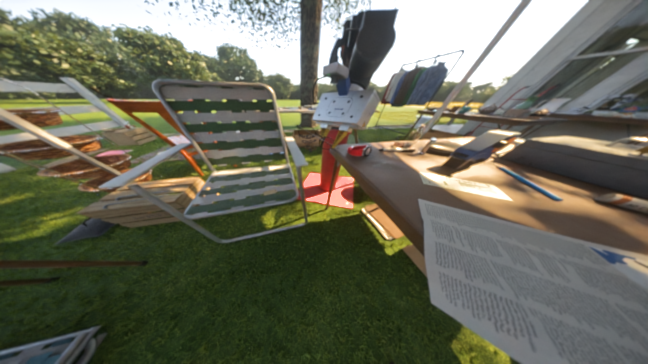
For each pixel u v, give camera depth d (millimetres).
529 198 250
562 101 1111
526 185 288
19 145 758
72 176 810
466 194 258
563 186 287
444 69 1900
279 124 713
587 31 1651
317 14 3224
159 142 2252
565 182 301
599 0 1571
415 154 440
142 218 758
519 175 326
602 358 95
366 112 247
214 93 574
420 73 1962
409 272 624
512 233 183
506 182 298
